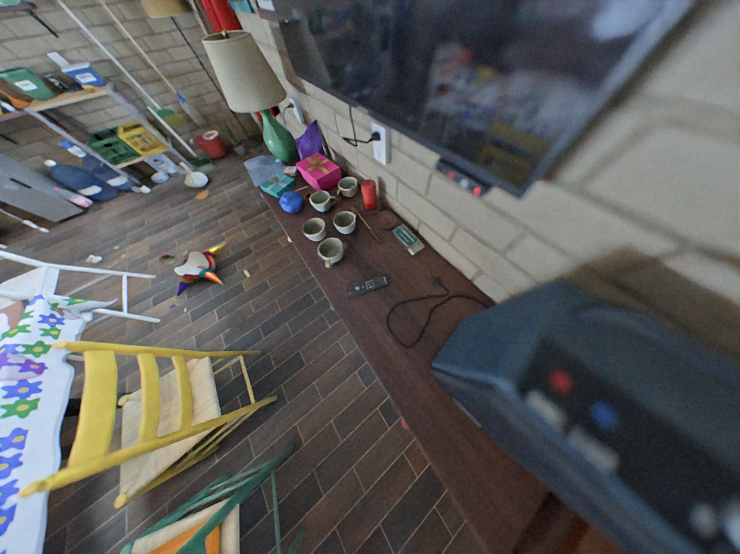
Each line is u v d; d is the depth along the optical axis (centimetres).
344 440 107.4
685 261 23.5
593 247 30.5
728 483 14.7
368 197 74.4
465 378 27.2
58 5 160.1
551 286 24.6
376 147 60.3
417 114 34.8
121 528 94.8
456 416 45.5
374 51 34.6
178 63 215.4
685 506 14.2
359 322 58.5
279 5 50.7
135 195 240.7
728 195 18.8
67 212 218.0
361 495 96.0
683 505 14.3
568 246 33.4
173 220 212.0
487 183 31.5
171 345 140.4
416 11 25.5
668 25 13.4
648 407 17.3
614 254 28.8
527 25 18.5
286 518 93.5
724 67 15.8
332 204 84.7
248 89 73.5
